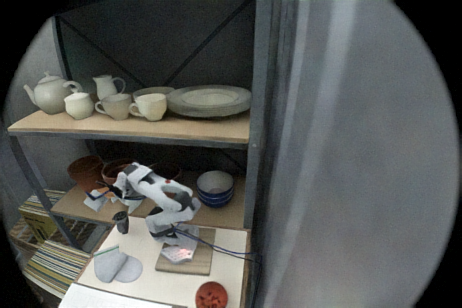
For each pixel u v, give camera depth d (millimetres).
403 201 76
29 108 999
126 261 525
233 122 565
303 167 214
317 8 220
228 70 771
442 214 55
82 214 793
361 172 114
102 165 882
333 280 134
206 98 656
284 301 280
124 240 585
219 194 741
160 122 565
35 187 732
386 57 91
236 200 874
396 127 84
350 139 132
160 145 1011
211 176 862
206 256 531
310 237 200
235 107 564
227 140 491
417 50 67
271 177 655
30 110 1006
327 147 176
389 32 86
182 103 557
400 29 77
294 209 246
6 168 1017
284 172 402
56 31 718
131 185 423
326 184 171
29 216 1055
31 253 992
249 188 560
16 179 1100
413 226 69
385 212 88
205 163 1033
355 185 120
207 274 494
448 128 54
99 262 517
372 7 100
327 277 145
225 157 995
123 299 440
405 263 69
